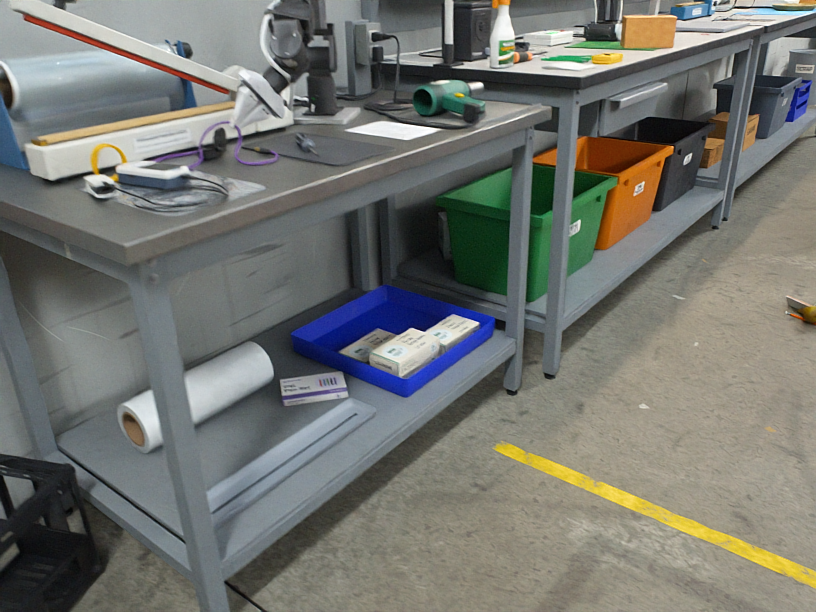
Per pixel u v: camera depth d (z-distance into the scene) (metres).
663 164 2.911
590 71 1.832
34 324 1.568
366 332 2.068
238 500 1.419
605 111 1.989
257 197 1.108
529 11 2.871
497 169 2.996
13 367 1.484
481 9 2.044
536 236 2.105
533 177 2.605
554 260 2.021
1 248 1.471
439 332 1.976
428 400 1.741
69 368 1.662
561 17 3.105
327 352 1.873
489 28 2.100
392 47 2.277
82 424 1.681
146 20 1.597
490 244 2.225
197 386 1.620
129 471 1.517
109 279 1.686
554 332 2.111
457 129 1.543
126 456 1.564
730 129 3.183
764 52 6.103
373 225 2.429
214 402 1.643
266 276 2.091
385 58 2.148
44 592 1.457
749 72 3.186
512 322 2.006
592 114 2.009
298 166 1.280
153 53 1.307
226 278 1.972
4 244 1.473
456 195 2.324
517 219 1.872
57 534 1.499
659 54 2.147
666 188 2.978
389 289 2.239
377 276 2.520
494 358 1.944
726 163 3.246
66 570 1.511
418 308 2.185
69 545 1.505
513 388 2.093
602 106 1.989
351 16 2.099
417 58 2.193
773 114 4.152
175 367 1.078
